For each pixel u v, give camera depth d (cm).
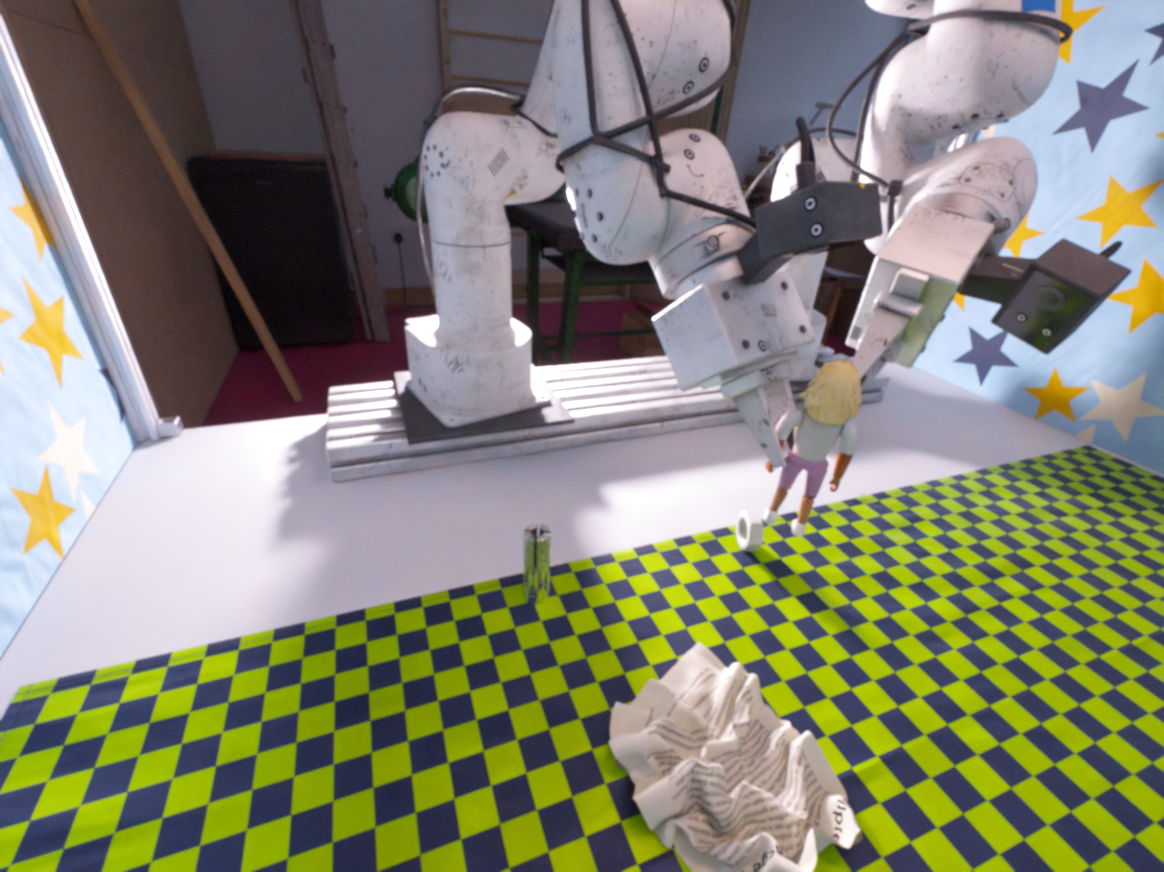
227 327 258.8
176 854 25.9
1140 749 33.3
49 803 27.5
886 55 45.7
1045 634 41.1
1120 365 66.3
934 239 36.6
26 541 38.6
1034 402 75.7
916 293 36.7
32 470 40.4
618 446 62.8
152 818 27.2
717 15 33.5
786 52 363.5
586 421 60.8
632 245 36.1
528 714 33.1
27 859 25.4
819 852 27.5
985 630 41.1
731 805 27.5
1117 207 64.6
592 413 61.0
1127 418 66.4
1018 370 77.0
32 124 43.5
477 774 29.9
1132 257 63.9
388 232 333.3
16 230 42.6
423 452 56.0
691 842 26.4
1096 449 68.5
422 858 26.3
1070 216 69.0
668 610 41.1
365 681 34.5
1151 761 32.7
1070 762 32.3
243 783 28.8
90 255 49.8
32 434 41.0
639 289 399.8
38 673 33.8
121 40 180.8
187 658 35.2
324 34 226.6
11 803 27.4
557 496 53.4
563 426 60.0
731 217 35.6
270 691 33.5
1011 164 39.5
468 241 50.0
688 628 39.7
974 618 42.1
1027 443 69.1
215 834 26.7
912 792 30.3
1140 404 65.1
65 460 44.6
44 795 27.8
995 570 47.2
